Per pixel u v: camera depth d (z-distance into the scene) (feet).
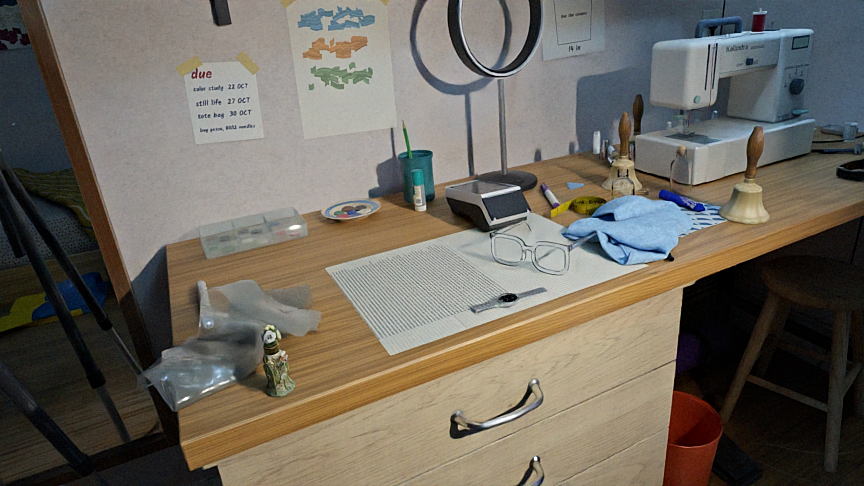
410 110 4.064
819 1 4.836
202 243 3.260
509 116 4.468
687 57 3.519
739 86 4.232
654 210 3.105
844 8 4.671
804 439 4.741
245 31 3.404
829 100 4.964
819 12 4.858
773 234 2.954
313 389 1.998
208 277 2.985
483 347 2.250
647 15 4.790
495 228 3.198
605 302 2.504
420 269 2.864
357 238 3.343
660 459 3.372
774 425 4.926
